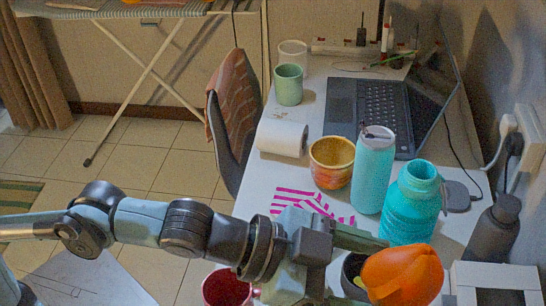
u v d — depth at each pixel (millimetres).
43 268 1057
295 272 429
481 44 1167
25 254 1842
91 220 434
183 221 426
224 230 434
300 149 1013
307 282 427
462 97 1181
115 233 441
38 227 409
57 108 2363
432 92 983
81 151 2327
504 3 968
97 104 2501
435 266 443
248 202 964
